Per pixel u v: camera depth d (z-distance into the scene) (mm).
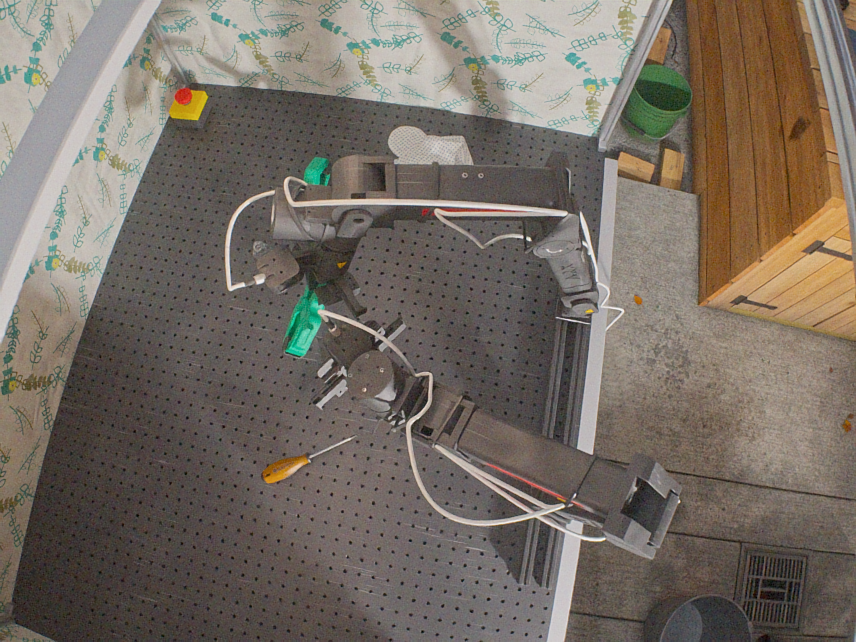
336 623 887
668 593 1616
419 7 926
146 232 1112
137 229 1115
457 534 938
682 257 1967
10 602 874
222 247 1099
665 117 2017
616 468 530
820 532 1655
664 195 2046
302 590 904
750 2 1707
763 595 1735
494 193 600
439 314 1052
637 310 1905
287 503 949
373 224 623
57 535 924
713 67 2045
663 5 790
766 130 1541
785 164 1406
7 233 255
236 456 974
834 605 1575
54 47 790
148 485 956
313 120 1191
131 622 880
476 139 1172
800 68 1345
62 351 992
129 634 873
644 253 1971
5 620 846
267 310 1057
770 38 1542
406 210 605
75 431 985
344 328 668
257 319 1052
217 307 1060
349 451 976
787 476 1720
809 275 1514
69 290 985
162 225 1117
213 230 1111
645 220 2013
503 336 1039
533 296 1062
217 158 1165
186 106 1147
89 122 289
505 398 1003
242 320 1051
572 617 1603
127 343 1039
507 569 913
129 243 1110
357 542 929
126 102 1035
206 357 1029
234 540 929
